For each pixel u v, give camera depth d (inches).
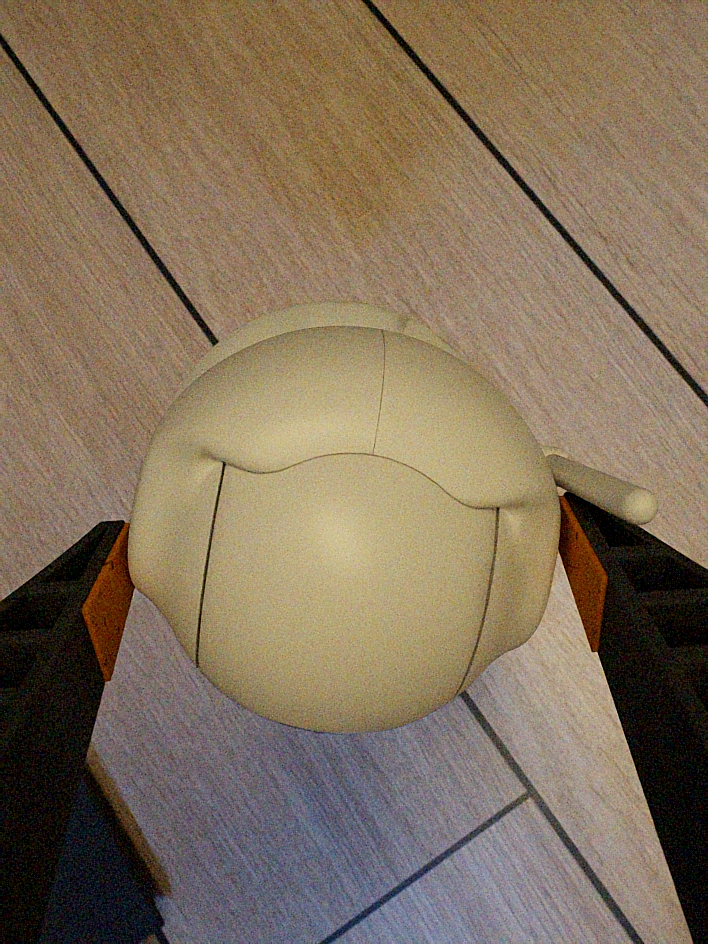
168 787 18.60
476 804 17.85
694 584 4.30
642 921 17.11
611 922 17.17
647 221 19.84
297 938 17.74
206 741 18.69
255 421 4.24
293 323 7.08
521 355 19.56
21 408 20.65
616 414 19.07
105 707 19.07
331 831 18.06
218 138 21.45
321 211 20.78
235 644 4.36
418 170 20.70
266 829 18.21
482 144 20.65
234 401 4.34
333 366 4.36
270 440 4.21
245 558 4.22
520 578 4.74
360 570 4.12
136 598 19.47
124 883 17.32
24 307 21.15
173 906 18.13
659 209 19.86
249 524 4.23
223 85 21.72
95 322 20.87
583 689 18.05
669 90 20.39
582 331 19.51
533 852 17.56
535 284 19.84
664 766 3.65
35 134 22.05
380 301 20.18
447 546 4.27
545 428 19.18
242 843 18.21
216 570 4.31
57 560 4.82
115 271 21.07
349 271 20.40
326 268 20.48
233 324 20.47
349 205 20.73
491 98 20.85
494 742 18.05
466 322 19.85
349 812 18.10
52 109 22.13
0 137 22.14
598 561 4.48
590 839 17.49
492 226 20.23
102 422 20.36
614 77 20.60
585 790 17.68
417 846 17.83
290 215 20.85
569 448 19.04
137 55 22.16
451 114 20.89
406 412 4.26
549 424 19.19
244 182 21.15
